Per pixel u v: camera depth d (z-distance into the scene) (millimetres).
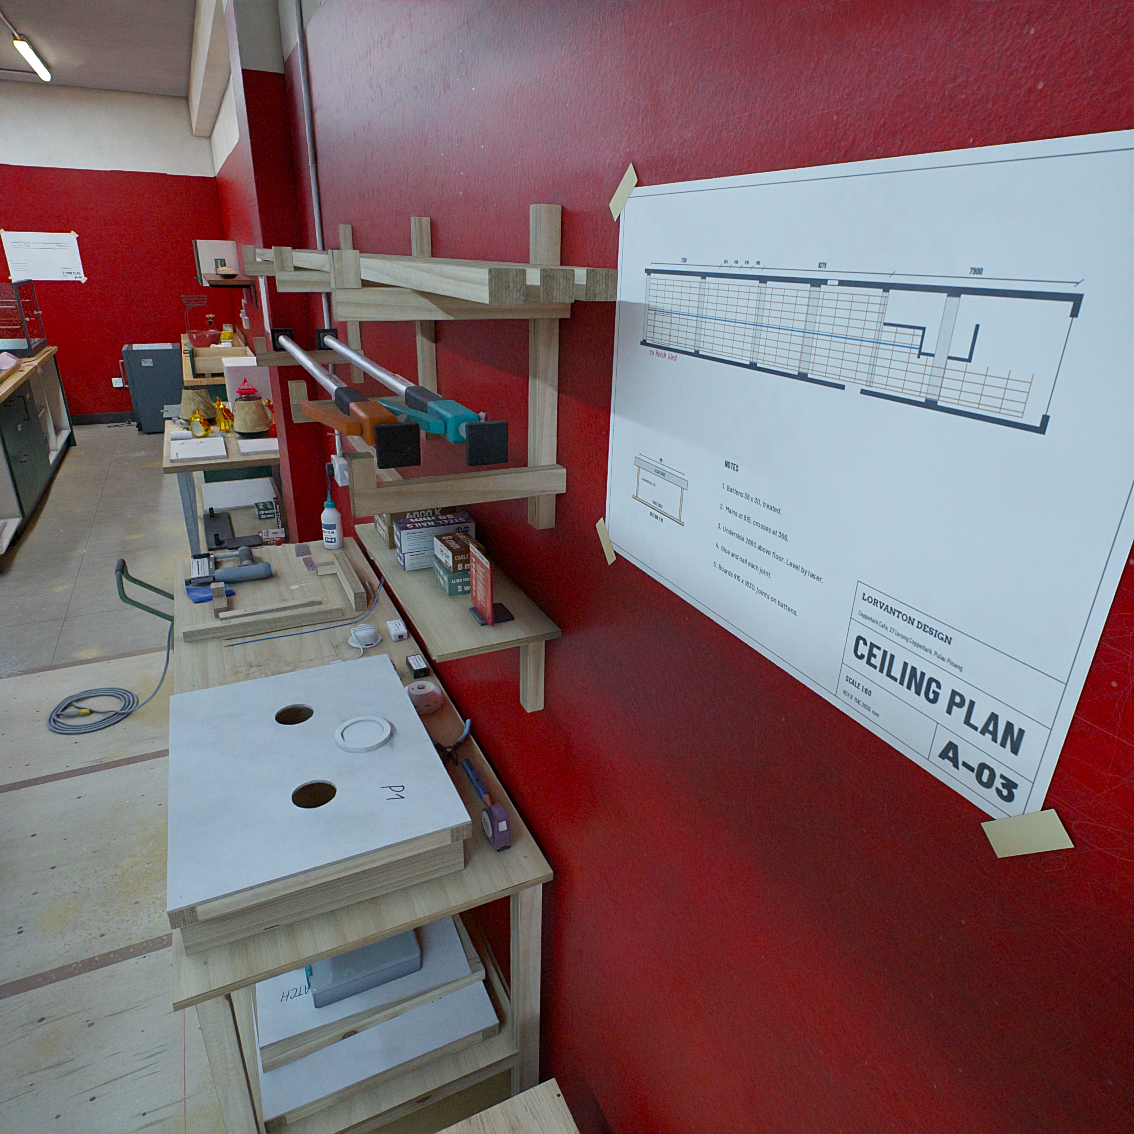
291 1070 1418
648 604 908
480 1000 1559
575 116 894
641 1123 1167
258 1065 1425
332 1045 1464
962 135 467
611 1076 1254
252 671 1897
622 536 940
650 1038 1089
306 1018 1476
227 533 4117
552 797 1313
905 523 548
